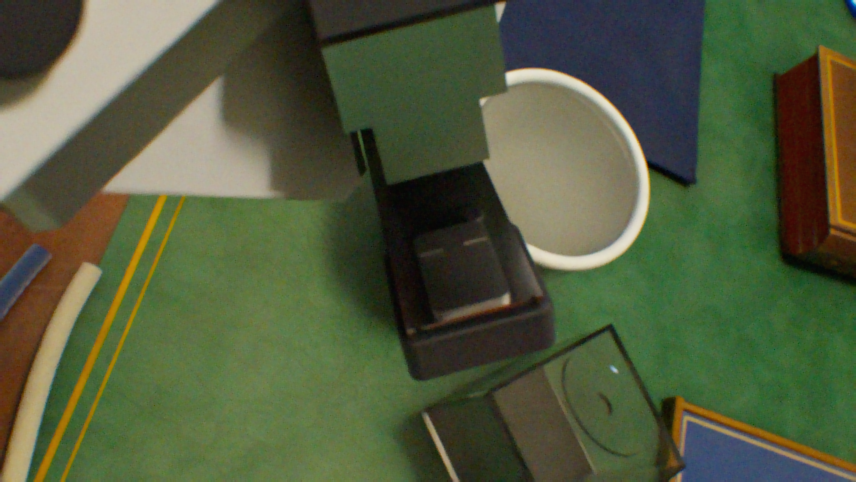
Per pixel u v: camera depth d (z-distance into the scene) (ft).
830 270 1.808
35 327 1.148
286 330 1.284
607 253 1.102
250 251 1.304
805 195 1.756
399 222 0.293
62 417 1.121
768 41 1.986
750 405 1.596
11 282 1.122
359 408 1.289
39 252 1.150
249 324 1.265
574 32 1.676
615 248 1.110
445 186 0.305
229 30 0.196
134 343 1.190
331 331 1.313
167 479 1.147
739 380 1.606
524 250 0.275
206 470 1.171
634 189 1.179
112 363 1.169
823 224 1.684
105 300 1.194
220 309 1.255
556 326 1.482
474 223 0.280
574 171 1.308
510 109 1.246
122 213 1.245
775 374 1.647
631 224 1.139
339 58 0.220
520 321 0.252
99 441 1.130
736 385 1.599
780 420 1.613
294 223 1.349
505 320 0.252
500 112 1.248
